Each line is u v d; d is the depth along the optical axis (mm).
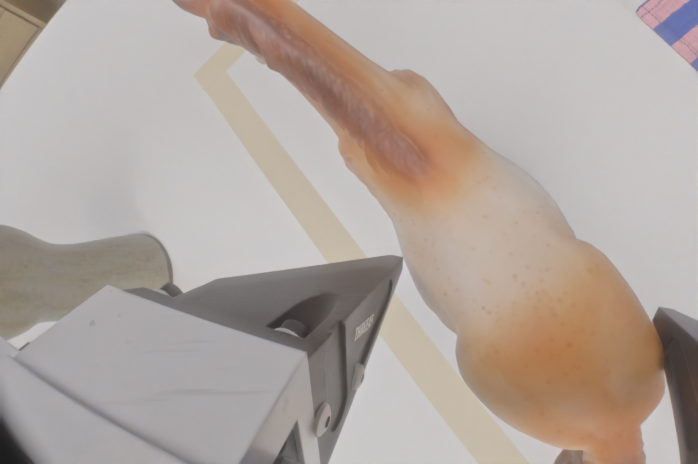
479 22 239
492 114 226
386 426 211
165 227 278
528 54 227
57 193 322
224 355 55
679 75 201
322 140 255
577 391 84
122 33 334
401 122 102
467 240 99
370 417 214
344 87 97
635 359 85
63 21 371
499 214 99
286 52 94
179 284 266
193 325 60
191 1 107
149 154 296
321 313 78
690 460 67
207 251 264
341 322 72
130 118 309
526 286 89
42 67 367
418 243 111
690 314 180
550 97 219
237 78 284
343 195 243
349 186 243
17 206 339
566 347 84
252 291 79
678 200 191
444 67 240
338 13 269
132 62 322
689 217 188
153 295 69
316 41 98
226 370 53
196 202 274
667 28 205
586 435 88
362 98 98
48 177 330
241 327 63
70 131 331
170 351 55
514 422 94
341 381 79
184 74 300
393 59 251
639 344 86
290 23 96
